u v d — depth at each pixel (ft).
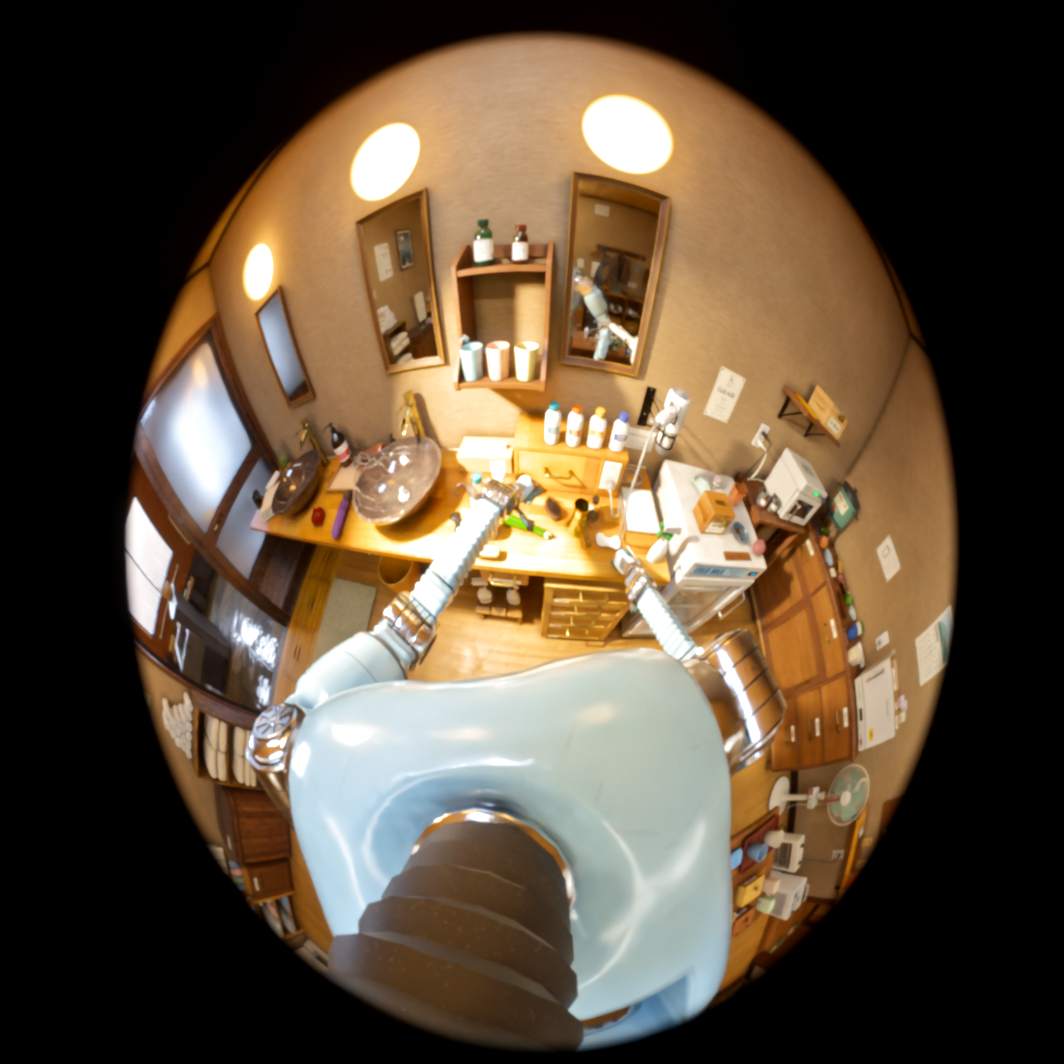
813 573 2.913
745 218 0.749
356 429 3.297
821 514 3.356
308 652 4.000
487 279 1.903
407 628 1.098
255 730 0.224
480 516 1.655
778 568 4.141
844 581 2.406
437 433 3.461
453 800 0.251
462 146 0.686
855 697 1.195
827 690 1.941
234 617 3.629
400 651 0.971
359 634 0.880
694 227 1.131
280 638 3.921
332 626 4.406
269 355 1.690
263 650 3.579
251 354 1.486
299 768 0.189
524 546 2.862
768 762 2.990
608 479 3.028
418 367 2.578
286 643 3.912
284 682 3.402
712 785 0.228
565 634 4.522
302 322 1.660
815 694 2.241
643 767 0.251
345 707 0.306
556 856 0.202
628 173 0.862
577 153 0.812
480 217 1.368
